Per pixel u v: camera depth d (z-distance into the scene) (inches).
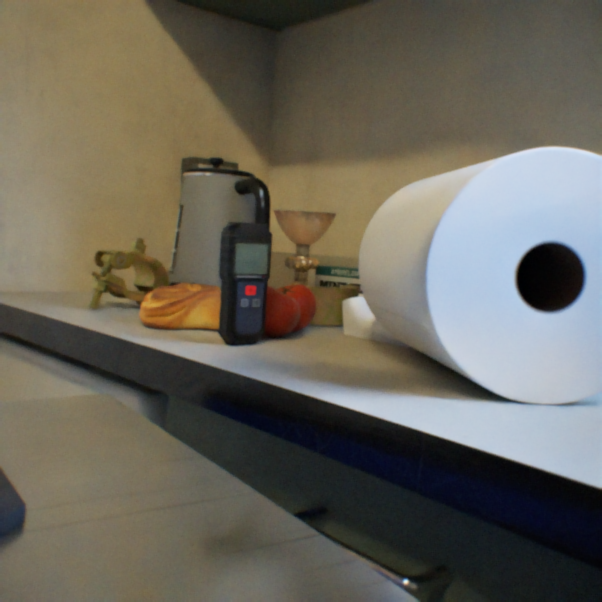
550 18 42.83
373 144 53.48
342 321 39.74
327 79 57.43
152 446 20.39
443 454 17.53
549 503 15.43
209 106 58.80
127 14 53.89
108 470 18.20
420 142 50.05
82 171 52.59
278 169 62.12
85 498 16.28
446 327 21.78
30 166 50.30
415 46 50.54
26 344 43.88
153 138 55.90
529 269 25.87
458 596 19.25
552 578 17.23
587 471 15.70
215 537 14.53
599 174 21.96
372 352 30.83
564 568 17.00
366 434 19.50
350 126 55.36
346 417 20.09
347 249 55.47
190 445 29.44
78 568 13.00
